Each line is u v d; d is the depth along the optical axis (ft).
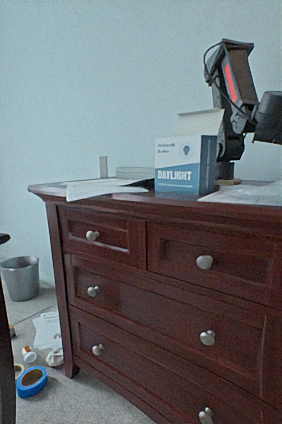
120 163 4.313
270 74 2.860
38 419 3.295
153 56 3.564
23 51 5.027
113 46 3.886
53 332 4.684
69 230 3.030
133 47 3.705
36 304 5.576
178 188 2.239
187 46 3.284
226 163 2.700
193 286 2.187
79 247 2.973
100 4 3.867
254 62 2.920
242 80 2.369
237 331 2.087
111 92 4.091
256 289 1.890
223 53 2.482
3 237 2.538
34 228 6.311
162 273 2.356
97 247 2.793
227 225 1.859
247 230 1.791
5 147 6.198
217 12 3.045
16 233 6.869
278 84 2.837
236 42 2.443
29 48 4.915
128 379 3.013
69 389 3.593
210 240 2.006
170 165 2.245
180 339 2.450
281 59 2.790
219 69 2.620
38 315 5.196
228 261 1.990
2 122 6.018
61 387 3.627
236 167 3.264
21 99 5.421
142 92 3.780
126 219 2.457
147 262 2.429
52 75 4.745
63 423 3.226
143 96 3.785
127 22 3.680
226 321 2.123
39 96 5.081
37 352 4.243
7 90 5.614
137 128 3.966
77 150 4.828
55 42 4.518
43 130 5.253
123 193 2.302
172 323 2.461
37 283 5.842
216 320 2.175
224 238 1.937
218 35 3.070
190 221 2.024
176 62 3.402
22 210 6.431
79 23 4.146
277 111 1.987
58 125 4.965
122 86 3.950
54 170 5.353
